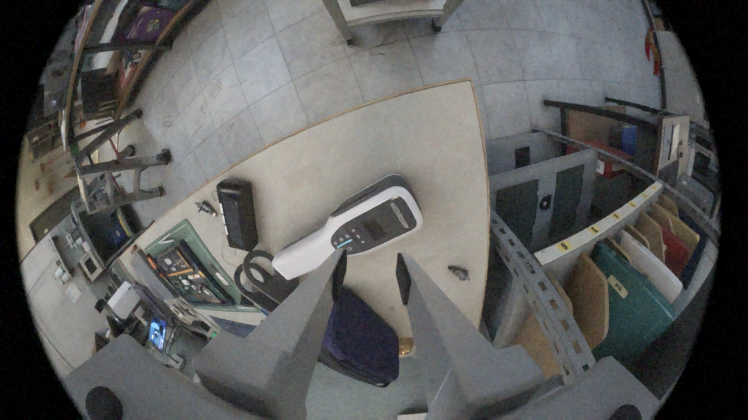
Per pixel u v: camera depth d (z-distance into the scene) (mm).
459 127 215
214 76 773
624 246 177
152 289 520
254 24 645
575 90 650
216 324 570
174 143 965
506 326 335
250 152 1005
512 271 289
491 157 833
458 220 277
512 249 298
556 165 483
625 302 121
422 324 53
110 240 982
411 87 819
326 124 224
